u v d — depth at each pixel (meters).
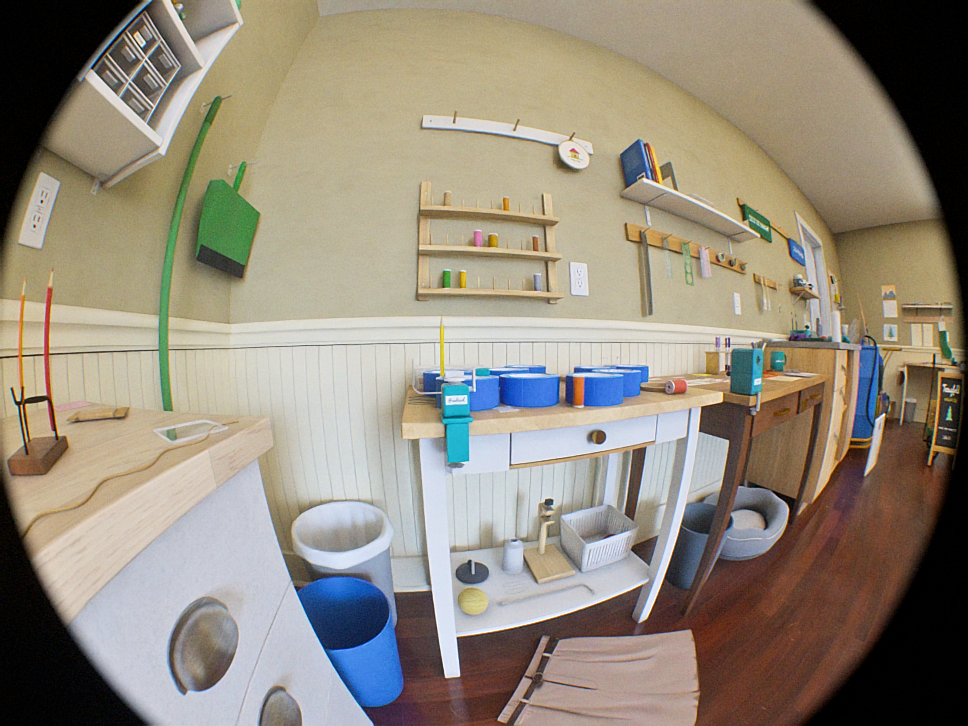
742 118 1.123
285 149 0.744
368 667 0.358
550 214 0.923
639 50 0.927
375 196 0.825
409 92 0.817
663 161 1.049
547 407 0.513
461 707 0.399
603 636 0.605
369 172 0.815
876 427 0.658
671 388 0.568
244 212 0.631
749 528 0.749
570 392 0.539
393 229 0.843
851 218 1.322
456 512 0.918
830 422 0.707
